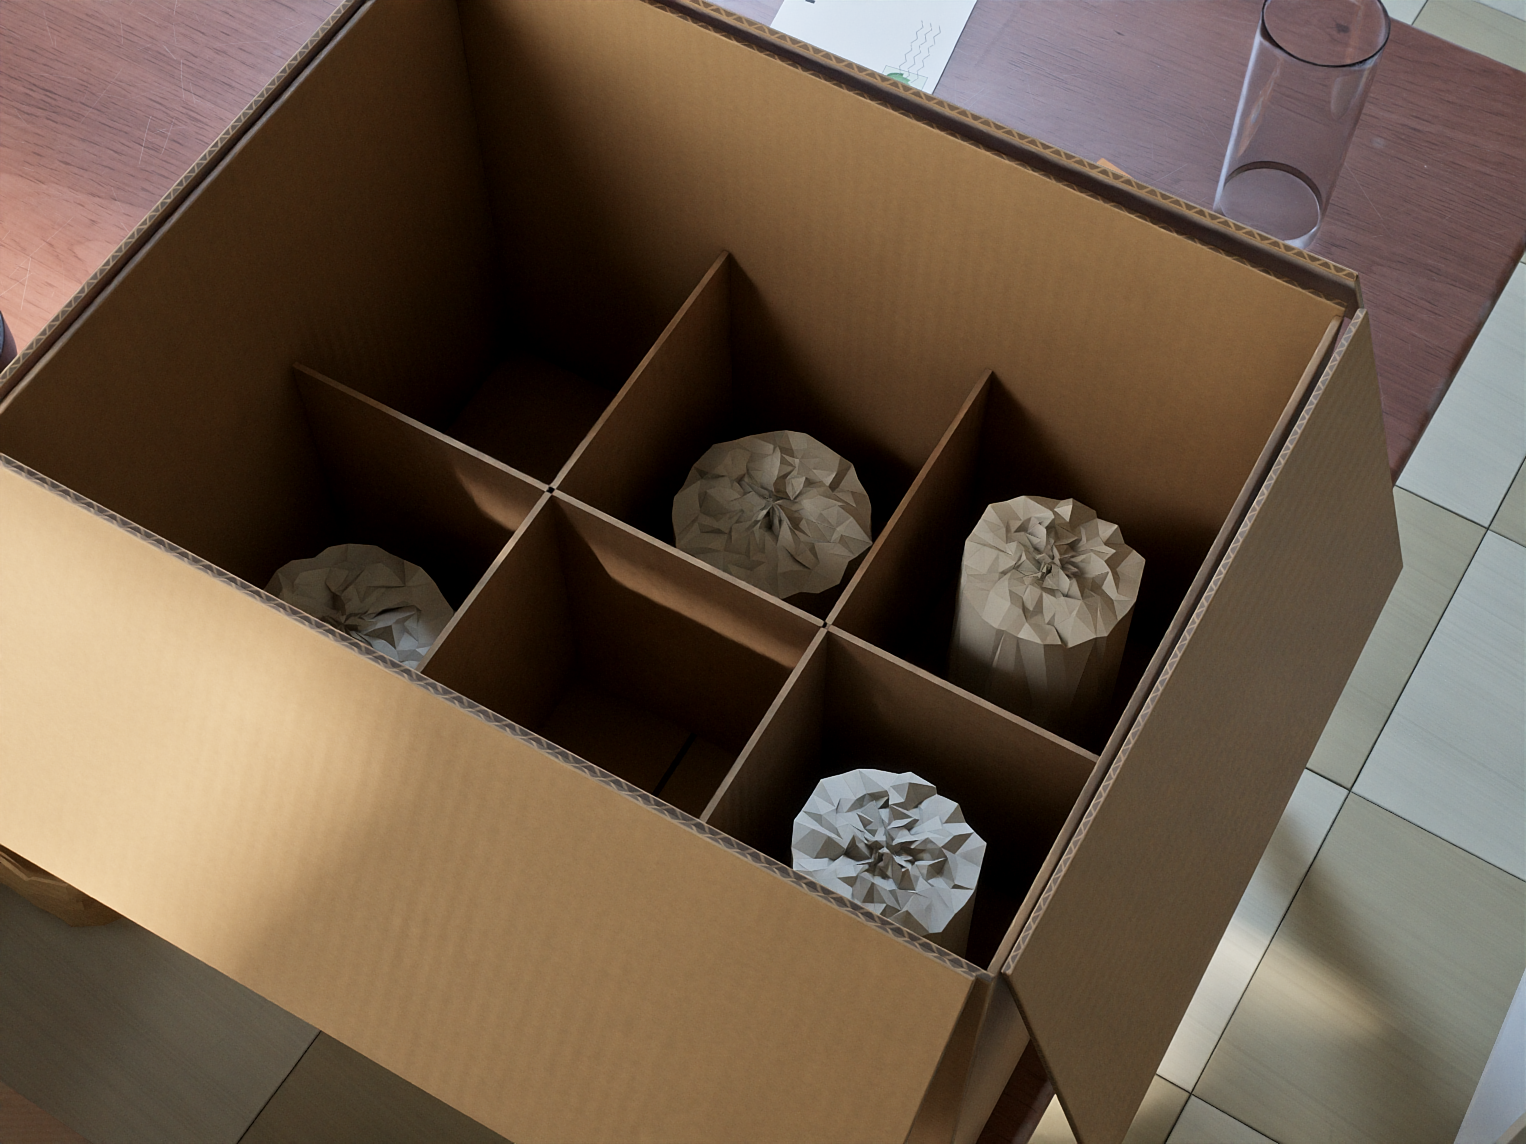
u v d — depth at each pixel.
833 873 0.835
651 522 1.052
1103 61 1.271
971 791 0.933
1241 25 1.286
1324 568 0.827
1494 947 1.788
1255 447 0.899
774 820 0.955
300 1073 1.731
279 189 0.883
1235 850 0.816
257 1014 1.755
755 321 1.018
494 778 0.714
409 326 1.040
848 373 1.012
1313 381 0.804
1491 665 1.921
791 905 0.682
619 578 0.948
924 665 1.059
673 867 0.696
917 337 0.961
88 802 0.794
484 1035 0.752
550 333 1.127
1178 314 0.857
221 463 0.938
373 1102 1.719
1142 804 0.728
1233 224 0.816
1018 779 0.901
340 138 0.908
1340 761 1.873
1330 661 0.858
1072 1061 0.729
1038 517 0.919
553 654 1.009
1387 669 1.919
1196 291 0.841
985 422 0.986
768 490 0.991
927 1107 0.794
